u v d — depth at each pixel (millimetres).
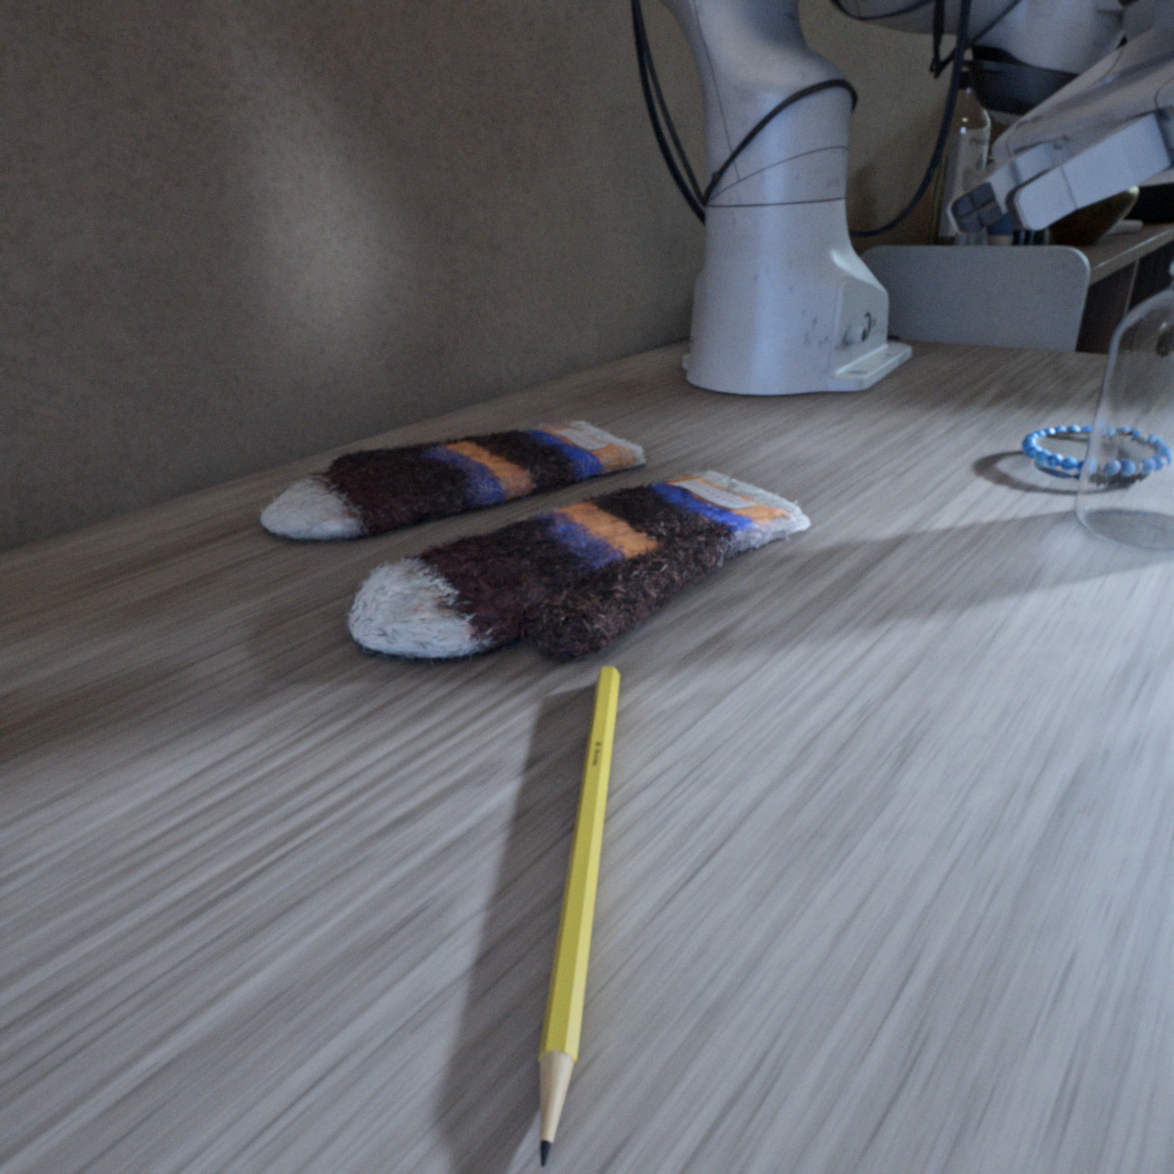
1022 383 636
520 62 652
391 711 290
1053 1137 152
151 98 465
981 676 286
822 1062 167
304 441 595
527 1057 172
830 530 407
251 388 554
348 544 430
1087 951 186
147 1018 186
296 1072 172
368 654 326
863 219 1180
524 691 296
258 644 339
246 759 270
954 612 327
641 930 199
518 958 194
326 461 565
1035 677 284
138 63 455
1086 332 1168
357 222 581
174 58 468
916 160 1265
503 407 669
